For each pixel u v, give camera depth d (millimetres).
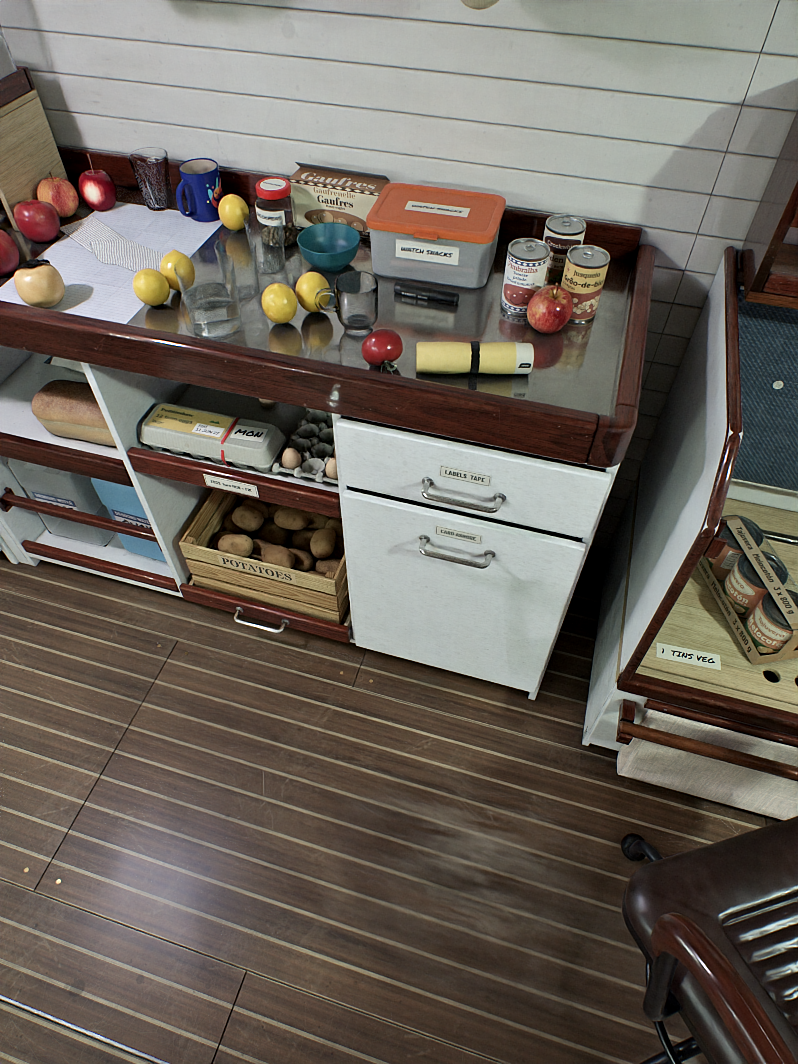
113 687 1752
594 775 1616
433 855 1501
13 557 1978
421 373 1127
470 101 1245
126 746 1654
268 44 1269
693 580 1536
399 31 1193
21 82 1357
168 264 1239
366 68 1253
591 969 1366
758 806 1450
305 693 1745
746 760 1323
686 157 1213
